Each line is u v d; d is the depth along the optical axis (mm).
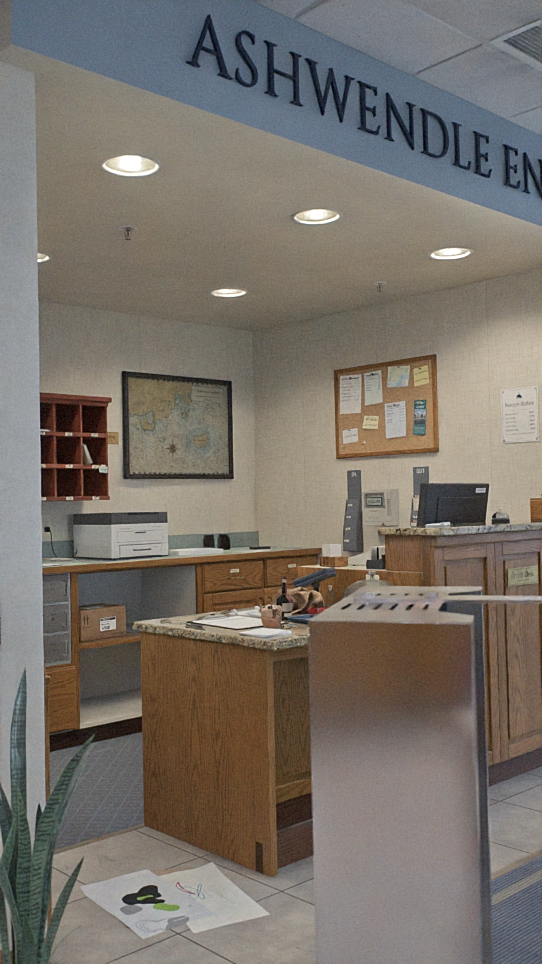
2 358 2382
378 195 3533
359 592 1638
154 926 2664
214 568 5247
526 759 4093
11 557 2379
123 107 2703
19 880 1964
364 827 1243
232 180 3334
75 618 4656
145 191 3431
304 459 5930
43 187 3364
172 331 5837
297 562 5690
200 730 3273
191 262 4454
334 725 1257
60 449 5210
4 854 1965
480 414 4966
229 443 6085
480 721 1621
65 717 4575
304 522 5927
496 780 3934
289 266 4570
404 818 1230
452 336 5100
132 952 2523
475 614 1624
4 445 2377
